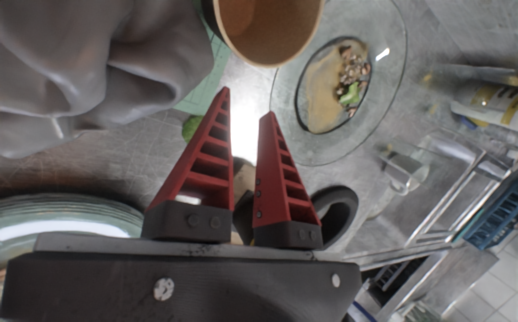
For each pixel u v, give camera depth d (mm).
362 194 566
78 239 66
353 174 502
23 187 235
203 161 98
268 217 122
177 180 84
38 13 132
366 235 893
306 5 187
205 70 218
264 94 306
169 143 281
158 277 64
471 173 881
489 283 1702
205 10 186
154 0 189
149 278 62
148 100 207
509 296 1614
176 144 286
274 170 129
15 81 164
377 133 466
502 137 620
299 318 90
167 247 80
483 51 415
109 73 187
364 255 802
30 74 169
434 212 912
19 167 225
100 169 260
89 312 53
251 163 356
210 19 177
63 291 52
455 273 1845
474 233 1436
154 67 182
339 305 107
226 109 122
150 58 179
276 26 218
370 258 836
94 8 137
